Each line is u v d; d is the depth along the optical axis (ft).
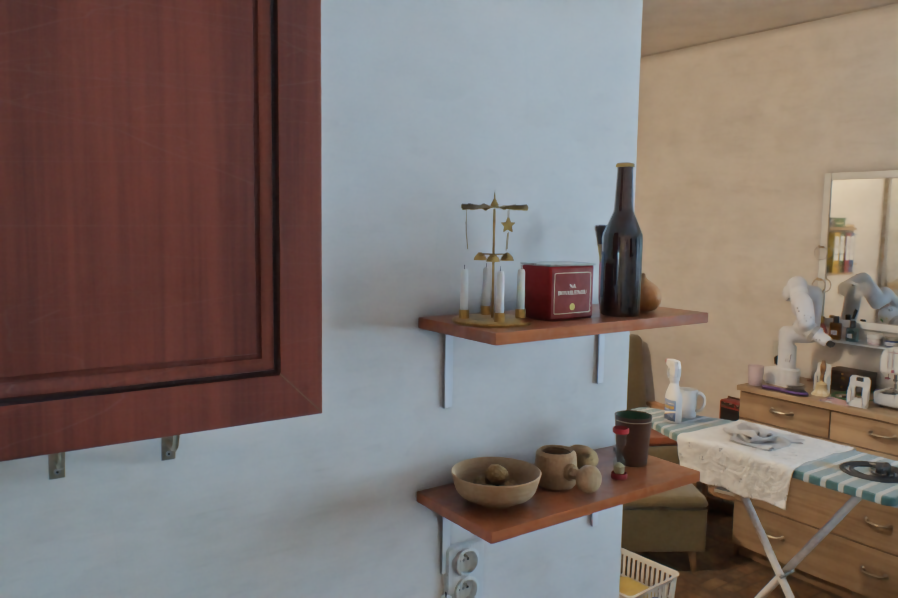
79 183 1.996
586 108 4.551
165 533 3.310
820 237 12.186
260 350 2.344
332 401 3.730
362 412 3.836
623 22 4.667
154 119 2.090
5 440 1.934
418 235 3.934
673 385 8.841
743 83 13.171
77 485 3.082
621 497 4.067
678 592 10.847
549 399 4.597
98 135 2.012
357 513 3.875
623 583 10.354
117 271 2.071
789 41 12.453
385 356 3.885
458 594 4.310
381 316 3.849
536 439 4.565
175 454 3.303
